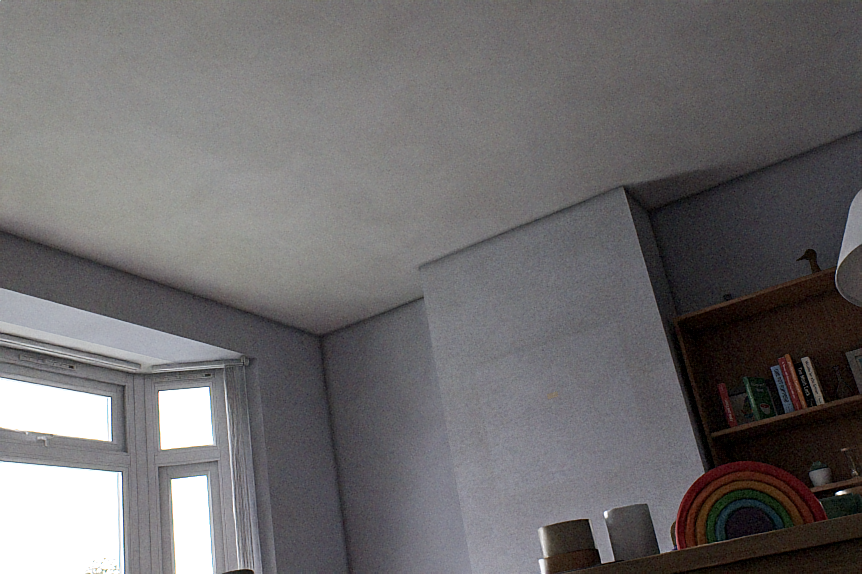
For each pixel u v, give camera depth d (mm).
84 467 4043
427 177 3603
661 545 3478
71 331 3842
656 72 3167
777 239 3930
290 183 3466
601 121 3420
